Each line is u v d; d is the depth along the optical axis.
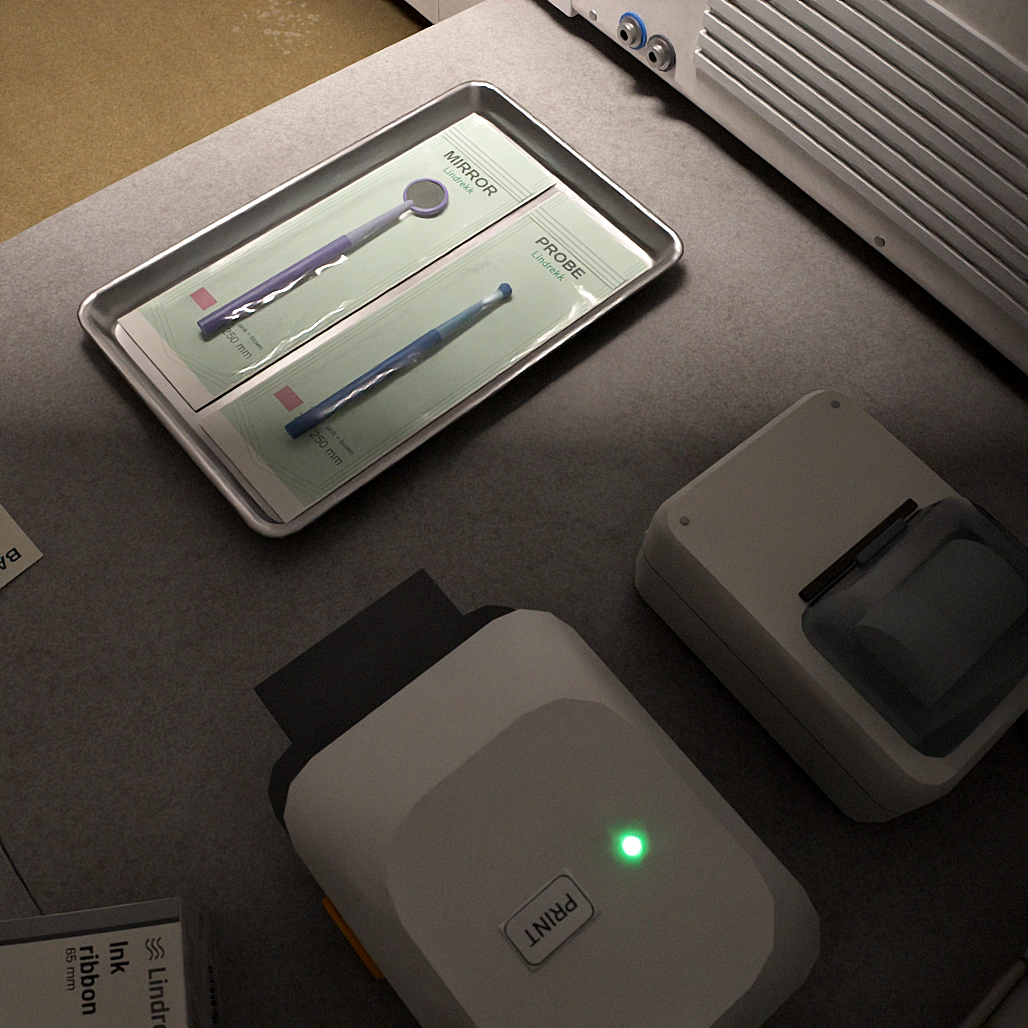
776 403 0.512
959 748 0.356
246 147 0.582
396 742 0.309
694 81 0.569
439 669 0.329
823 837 0.411
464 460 0.489
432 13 1.831
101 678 0.431
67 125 1.836
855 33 0.461
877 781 0.364
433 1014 0.275
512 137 0.590
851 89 0.483
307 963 0.382
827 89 0.492
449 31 0.637
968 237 0.476
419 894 0.277
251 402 0.495
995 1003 0.377
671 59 0.571
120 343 0.511
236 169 0.573
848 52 0.467
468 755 0.296
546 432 0.498
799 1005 0.381
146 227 0.551
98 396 0.498
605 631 0.450
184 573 0.455
